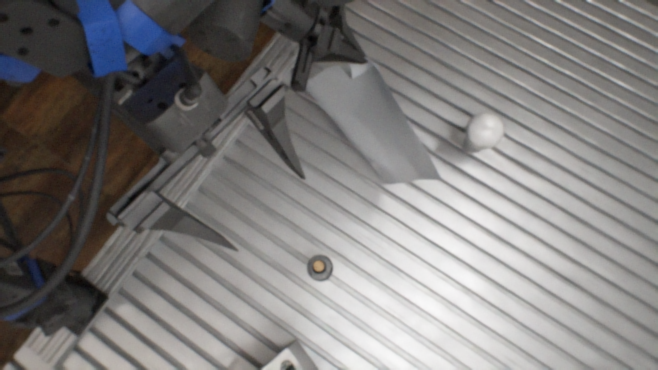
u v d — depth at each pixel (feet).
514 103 2.532
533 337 2.126
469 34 2.625
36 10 0.688
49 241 4.721
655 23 2.639
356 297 2.221
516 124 2.494
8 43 0.701
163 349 2.118
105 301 2.104
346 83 2.093
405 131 1.860
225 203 2.369
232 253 2.251
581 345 2.111
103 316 2.164
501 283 2.198
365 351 2.110
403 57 2.596
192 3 0.917
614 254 2.237
